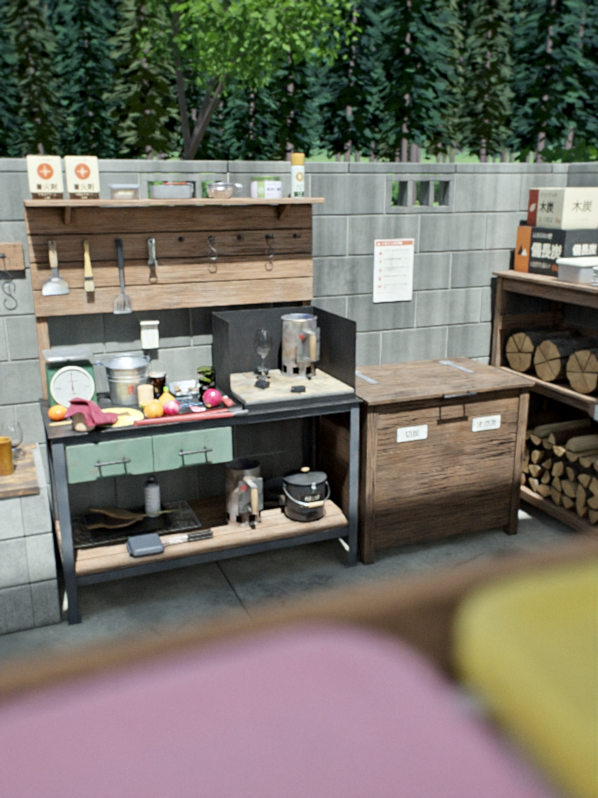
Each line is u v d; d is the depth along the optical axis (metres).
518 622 0.195
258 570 3.444
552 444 3.796
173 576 3.394
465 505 3.627
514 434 3.629
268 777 0.147
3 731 0.155
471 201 3.880
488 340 4.144
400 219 3.754
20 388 3.276
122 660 0.203
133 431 2.922
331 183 3.570
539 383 3.796
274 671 0.175
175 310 3.444
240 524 3.387
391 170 3.669
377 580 3.354
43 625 3.010
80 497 3.502
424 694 0.165
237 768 0.149
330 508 3.574
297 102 49.865
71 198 3.032
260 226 3.414
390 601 0.231
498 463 3.637
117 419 2.955
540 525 3.891
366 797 0.142
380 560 3.532
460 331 4.060
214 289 3.409
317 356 3.415
